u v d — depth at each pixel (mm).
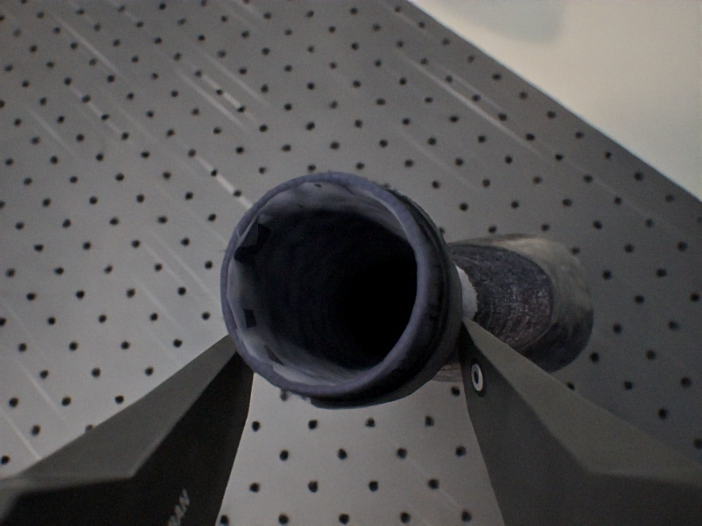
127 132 398
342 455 328
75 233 373
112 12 437
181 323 348
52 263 366
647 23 291
